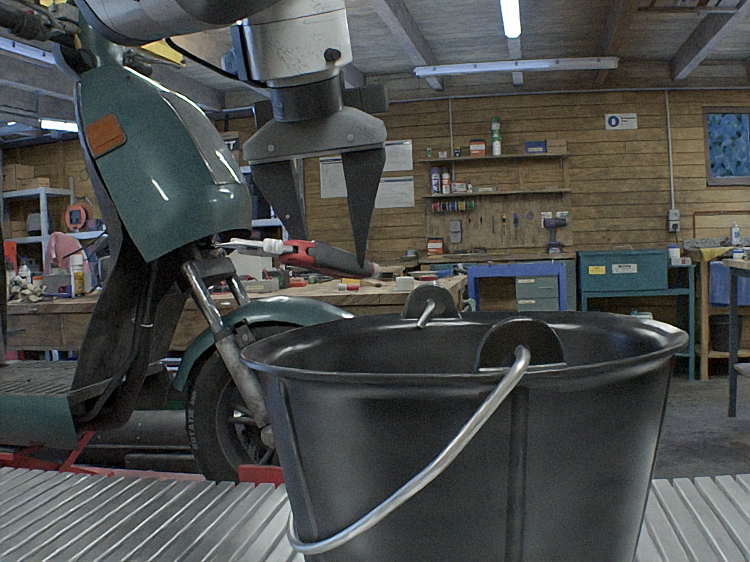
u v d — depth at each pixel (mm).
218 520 889
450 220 5620
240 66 599
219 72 626
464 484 392
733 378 3841
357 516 420
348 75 5077
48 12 1190
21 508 909
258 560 765
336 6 572
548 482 396
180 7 482
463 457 388
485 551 401
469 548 401
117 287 1378
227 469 1403
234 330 1386
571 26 4330
